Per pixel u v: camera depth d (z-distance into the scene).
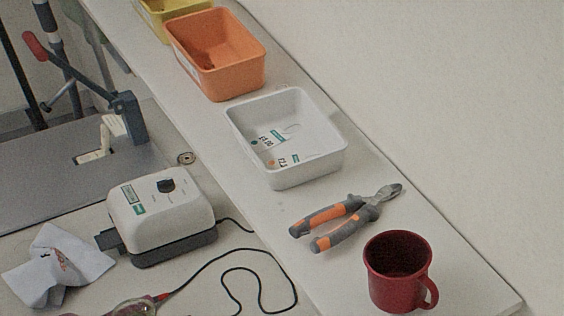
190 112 1.404
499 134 1.040
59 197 2.040
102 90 2.037
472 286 1.165
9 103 3.536
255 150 1.337
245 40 1.457
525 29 0.911
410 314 1.129
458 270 1.184
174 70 1.478
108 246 1.883
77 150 2.154
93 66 3.362
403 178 1.310
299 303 1.860
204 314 1.834
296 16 1.432
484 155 1.092
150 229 1.847
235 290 1.881
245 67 1.398
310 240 1.216
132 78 2.826
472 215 1.188
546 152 0.970
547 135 0.955
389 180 1.306
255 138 1.357
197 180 2.117
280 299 1.866
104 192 2.056
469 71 1.040
